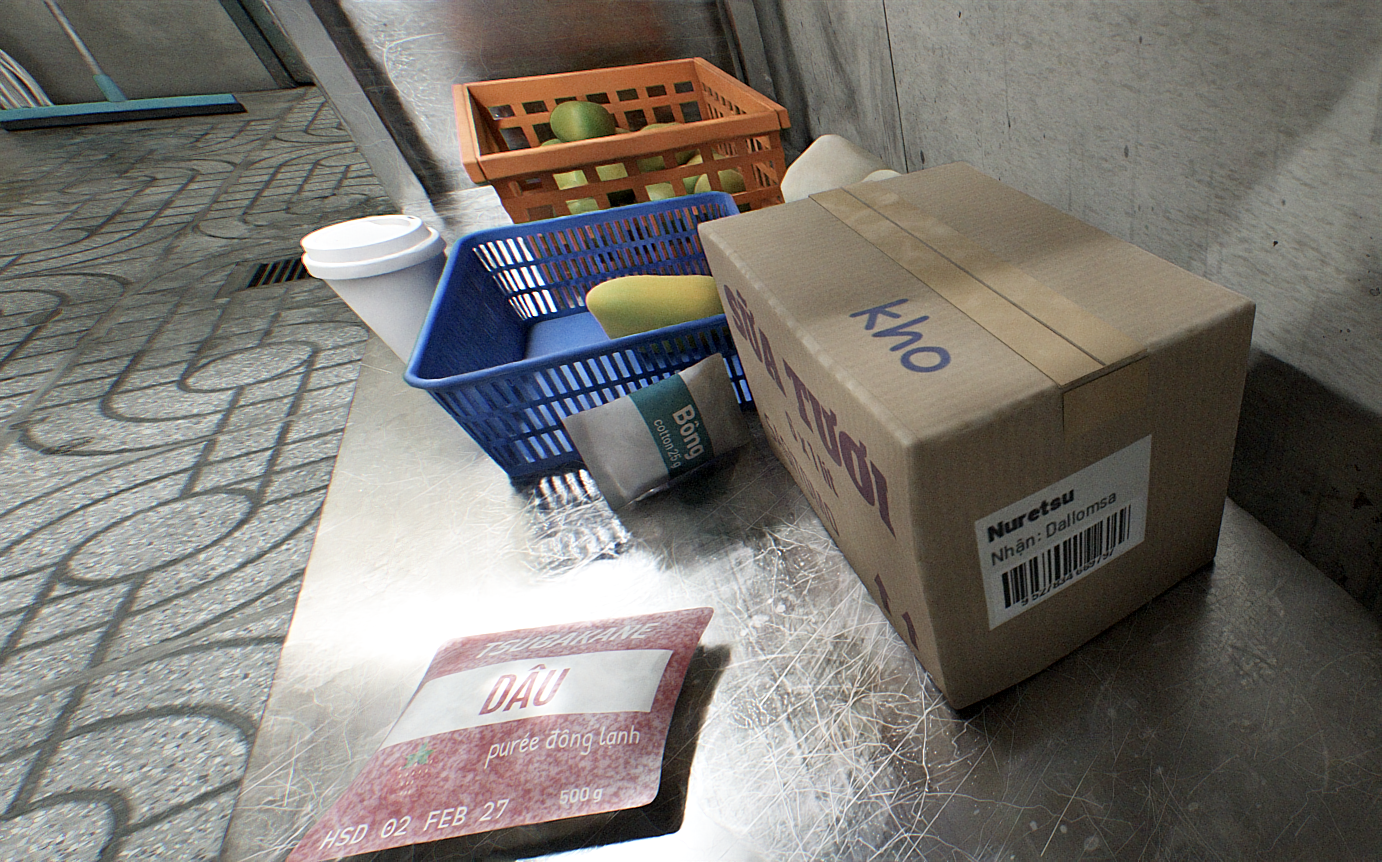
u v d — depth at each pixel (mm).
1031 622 369
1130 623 430
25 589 725
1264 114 441
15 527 795
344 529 509
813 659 414
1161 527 401
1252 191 471
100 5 2239
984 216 452
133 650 663
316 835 329
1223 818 340
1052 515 334
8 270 1320
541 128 1168
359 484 547
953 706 380
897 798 350
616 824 344
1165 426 356
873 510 340
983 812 344
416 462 567
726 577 465
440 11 1045
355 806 334
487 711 356
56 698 628
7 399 992
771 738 376
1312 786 351
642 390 496
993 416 288
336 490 542
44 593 721
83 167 1792
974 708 388
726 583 461
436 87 1080
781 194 906
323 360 1060
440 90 1084
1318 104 407
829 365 318
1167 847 330
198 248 1396
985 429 288
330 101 1032
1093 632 416
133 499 826
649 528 502
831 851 331
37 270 1319
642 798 336
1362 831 334
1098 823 339
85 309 1197
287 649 430
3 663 658
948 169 529
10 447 908
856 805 348
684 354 685
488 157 714
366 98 965
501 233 699
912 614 367
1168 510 397
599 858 332
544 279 730
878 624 433
